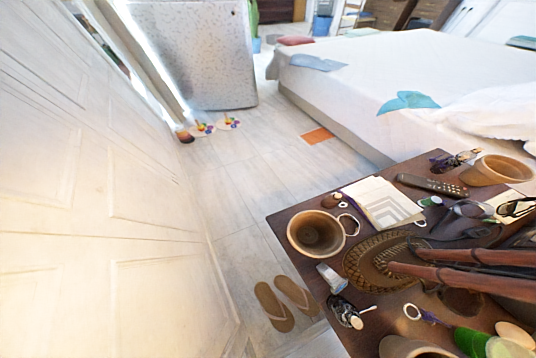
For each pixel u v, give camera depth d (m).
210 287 0.613
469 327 0.307
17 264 0.203
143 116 0.995
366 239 0.397
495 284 0.163
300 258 0.377
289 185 1.126
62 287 0.230
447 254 0.270
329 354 0.513
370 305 0.326
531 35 1.919
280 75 1.572
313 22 2.916
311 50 1.384
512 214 0.403
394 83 1.007
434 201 0.419
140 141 0.751
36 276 0.210
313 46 1.449
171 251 0.511
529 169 0.429
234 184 1.129
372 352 0.286
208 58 1.203
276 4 3.760
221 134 1.459
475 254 0.230
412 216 0.434
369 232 0.415
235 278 0.792
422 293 0.338
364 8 2.736
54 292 0.215
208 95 1.484
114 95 0.763
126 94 0.927
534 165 0.589
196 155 1.298
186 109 1.631
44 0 0.639
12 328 0.175
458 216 0.442
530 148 0.564
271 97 1.866
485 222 0.432
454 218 0.439
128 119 0.761
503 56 1.314
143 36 1.063
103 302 0.266
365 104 0.958
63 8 0.741
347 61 1.231
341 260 0.375
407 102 0.809
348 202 0.467
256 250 0.870
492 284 0.165
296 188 1.111
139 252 0.391
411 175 0.506
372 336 0.299
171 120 1.585
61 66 0.507
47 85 0.411
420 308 0.323
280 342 0.659
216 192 1.089
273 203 1.041
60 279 0.227
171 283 0.434
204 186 1.118
